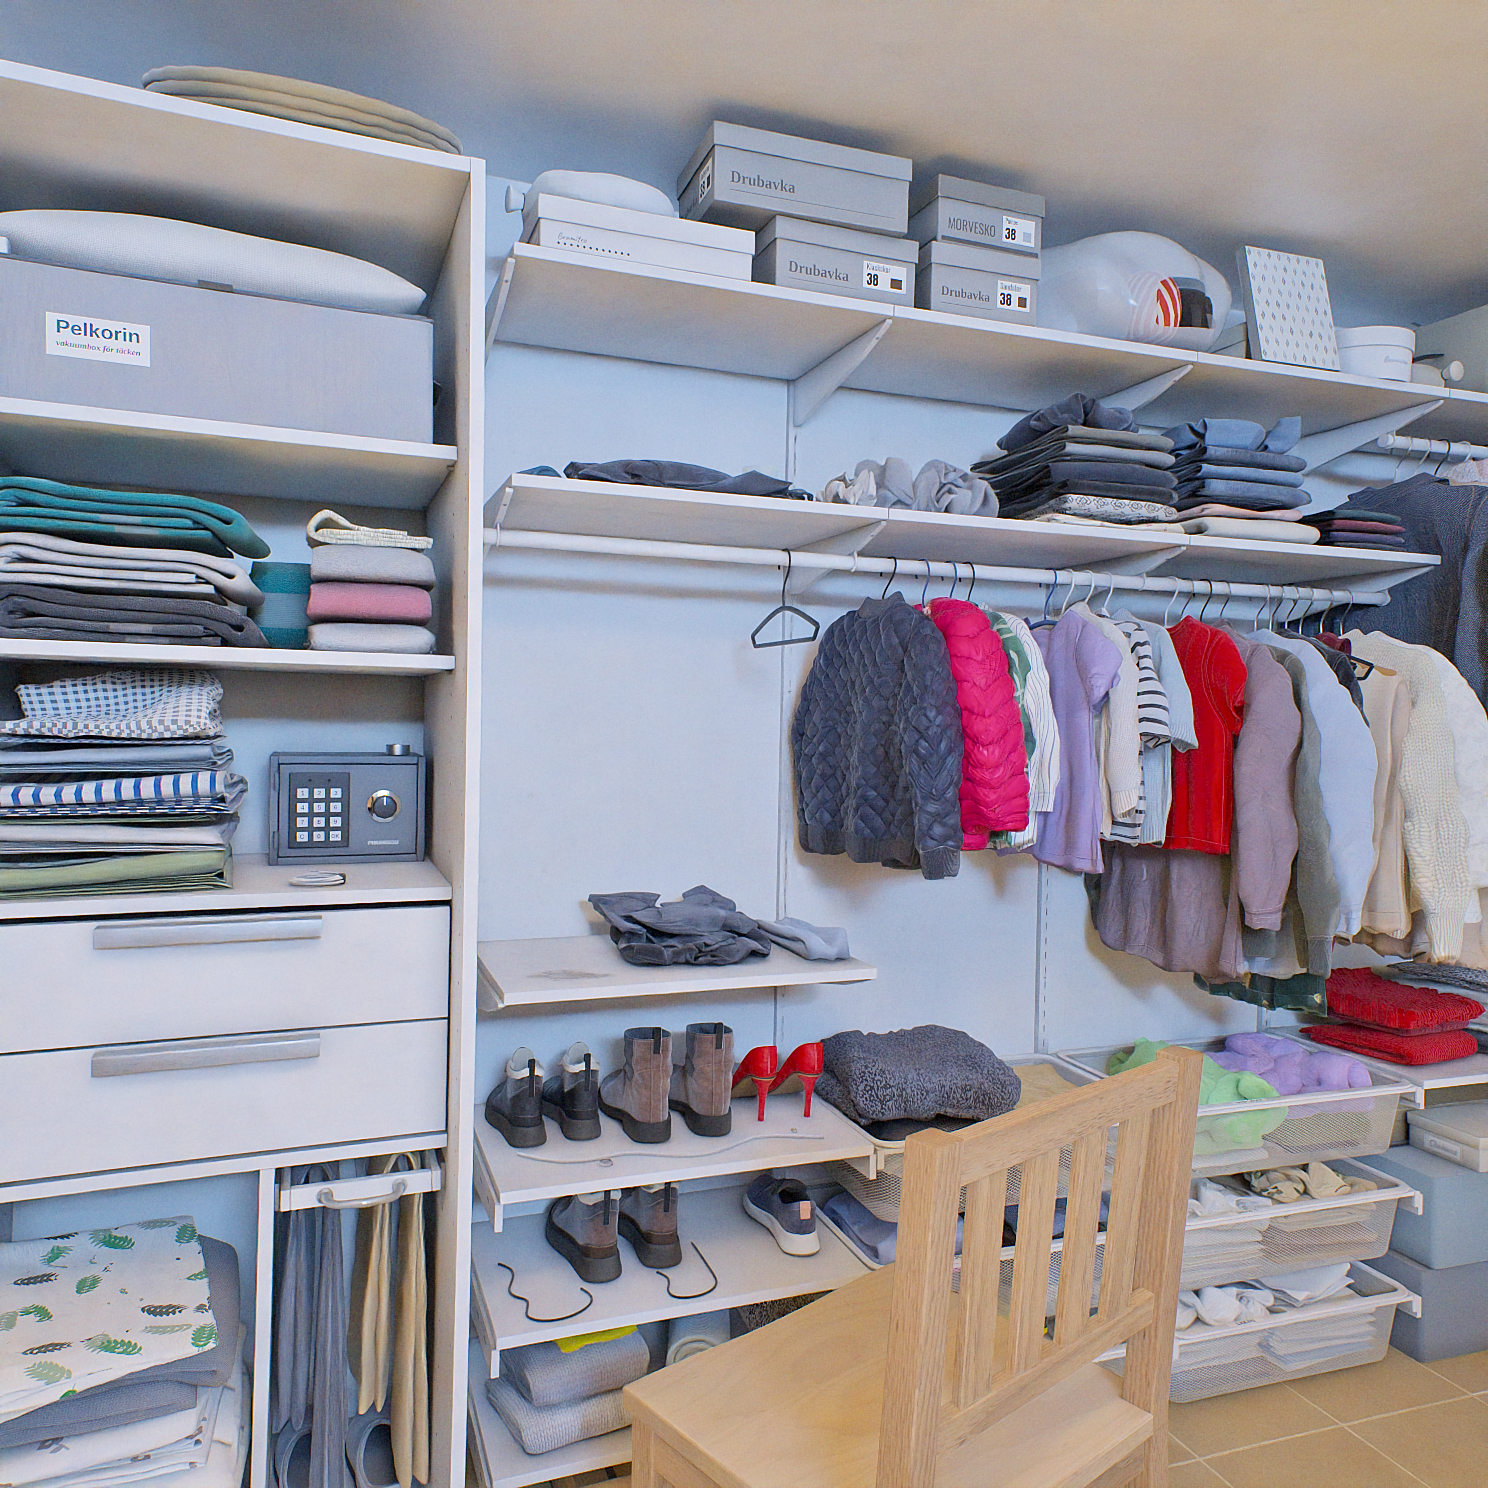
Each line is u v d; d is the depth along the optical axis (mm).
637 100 1795
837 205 1830
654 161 1987
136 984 1467
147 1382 1438
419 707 2013
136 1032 1469
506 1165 1806
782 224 1815
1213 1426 2190
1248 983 2361
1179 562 2352
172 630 1472
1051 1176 1262
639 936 1959
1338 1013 2595
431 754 1887
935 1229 1106
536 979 1787
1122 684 1986
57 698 1587
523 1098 1880
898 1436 1135
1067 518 2029
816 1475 1317
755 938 2030
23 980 1425
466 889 1489
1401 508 2391
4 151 1461
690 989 1799
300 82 1383
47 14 1636
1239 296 2570
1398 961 2898
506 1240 2018
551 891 2136
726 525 1989
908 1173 1123
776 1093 2136
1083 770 2017
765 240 1850
